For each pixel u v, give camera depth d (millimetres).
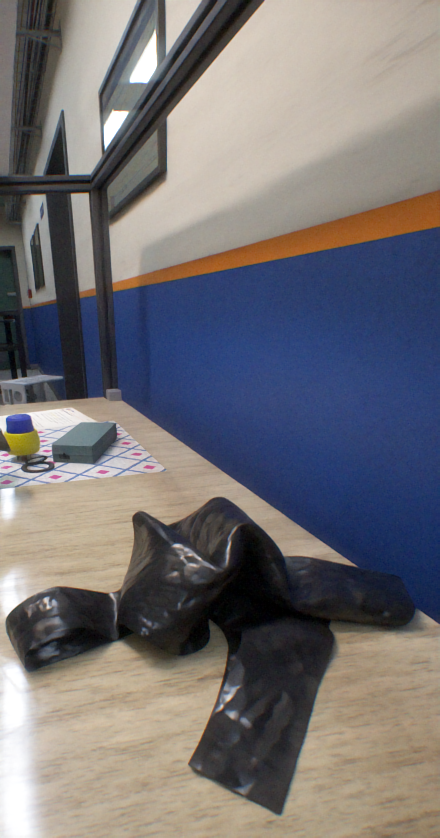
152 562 384
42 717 316
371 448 590
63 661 366
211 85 851
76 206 2288
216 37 556
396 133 492
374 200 531
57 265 3438
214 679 340
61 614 372
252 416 879
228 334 926
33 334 7174
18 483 757
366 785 260
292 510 790
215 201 897
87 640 383
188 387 1180
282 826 243
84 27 1659
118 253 1649
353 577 418
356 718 302
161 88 671
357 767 271
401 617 372
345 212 576
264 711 306
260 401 842
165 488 702
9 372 7132
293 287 699
